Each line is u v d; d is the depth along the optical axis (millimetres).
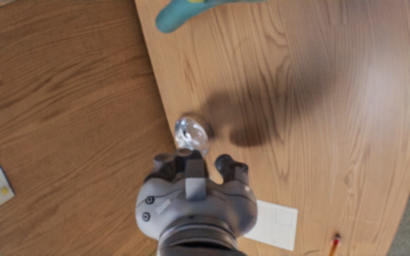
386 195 228
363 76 204
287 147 294
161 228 177
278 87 269
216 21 278
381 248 252
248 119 312
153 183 207
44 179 250
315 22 212
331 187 276
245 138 327
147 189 205
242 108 310
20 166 224
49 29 245
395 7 152
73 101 283
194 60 322
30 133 237
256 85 285
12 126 217
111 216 329
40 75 244
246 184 221
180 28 313
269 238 383
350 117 229
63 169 273
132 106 359
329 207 288
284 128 286
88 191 301
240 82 296
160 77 374
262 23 247
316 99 247
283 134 290
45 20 238
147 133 384
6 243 192
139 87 368
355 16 184
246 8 249
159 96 400
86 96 298
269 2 231
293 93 261
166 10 246
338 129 243
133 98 360
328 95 236
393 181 217
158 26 283
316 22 211
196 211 174
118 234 337
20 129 226
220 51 293
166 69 359
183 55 330
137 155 369
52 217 254
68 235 270
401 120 191
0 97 202
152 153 392
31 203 232
